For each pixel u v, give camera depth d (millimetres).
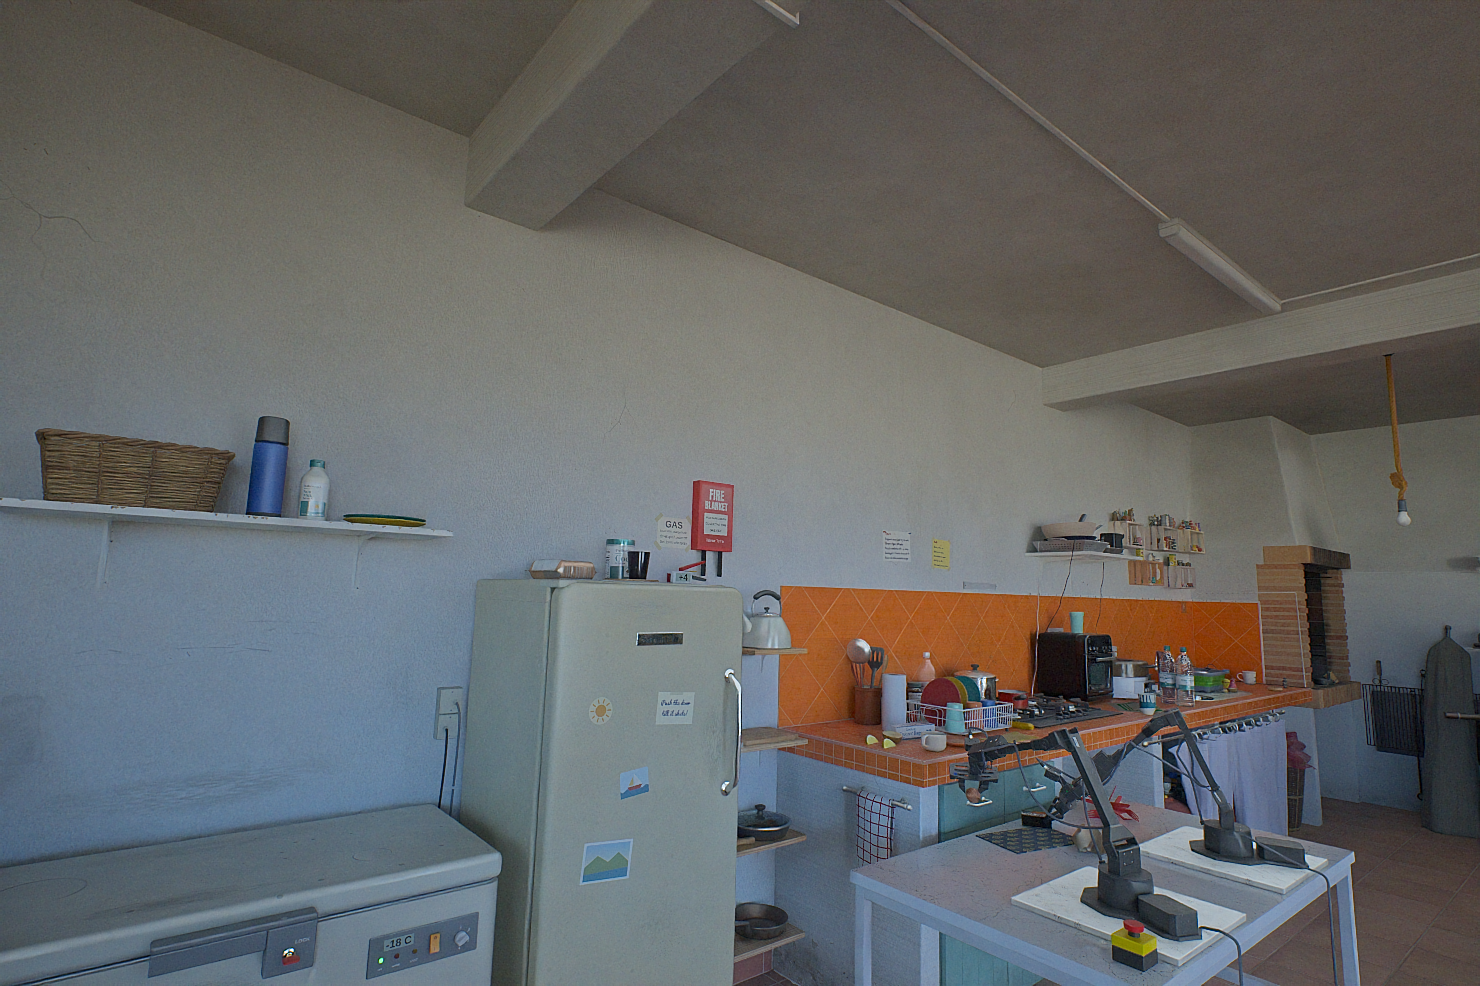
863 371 3665
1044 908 1869
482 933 1719
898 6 1878
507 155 2185
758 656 3085
